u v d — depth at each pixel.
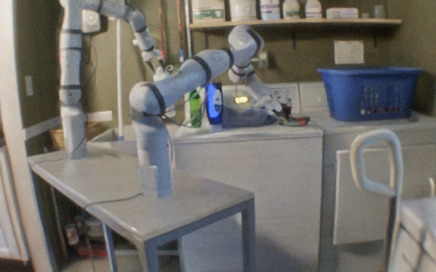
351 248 1.808
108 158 1.569
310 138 1.671
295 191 1.724
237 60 1.203
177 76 1.062
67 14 1.450
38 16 2.163
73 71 1.501
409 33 2.005
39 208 1.698
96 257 2.435
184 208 0.989
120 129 2.251
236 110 2.218
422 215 0.864
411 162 1.673
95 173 1.356
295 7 2.144
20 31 1.947
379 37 2.321
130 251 2.146
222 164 1.712
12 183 2.033
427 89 1.859
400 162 0.779
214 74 1.147
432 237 0.757
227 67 1.183
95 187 1.196
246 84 1.607
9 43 1.871
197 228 0.953
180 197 1.072
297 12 2.152
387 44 2.327
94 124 2.311
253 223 1.094
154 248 0.868
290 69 2.394
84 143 1.593
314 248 1.782
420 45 1.885
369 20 2.067
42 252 2.126
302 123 1.718
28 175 2.023
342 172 1.697
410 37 2.000
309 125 1.767
